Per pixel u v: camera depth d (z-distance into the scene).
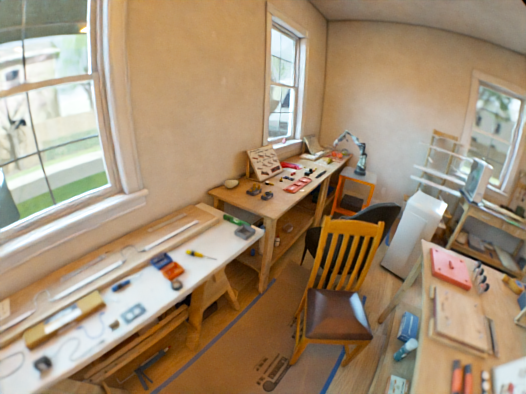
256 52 1.592
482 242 1.822
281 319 1.595
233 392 1.078
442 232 2.407
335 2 1.767
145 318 0.779
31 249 0.788
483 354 0.368
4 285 0.683
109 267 0.959
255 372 1.205
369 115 2.723
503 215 1.392
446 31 1.347
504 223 1.345
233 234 1.326
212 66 1.324
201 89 1.339
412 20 1.535
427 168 2.194
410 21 1.583
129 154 1.110
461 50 1.333
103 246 1.122
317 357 1.270
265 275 1.739
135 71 0.948
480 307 0.535
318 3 1.898
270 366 1.241
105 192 1.155
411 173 2.595
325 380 1.104
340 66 2.668
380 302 1.638
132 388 1.030
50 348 0.561
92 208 1.046
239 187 1.814
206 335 1.468
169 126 1.267
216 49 1.283
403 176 2.704
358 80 2.593
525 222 1.124
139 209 1.305
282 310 1.675
